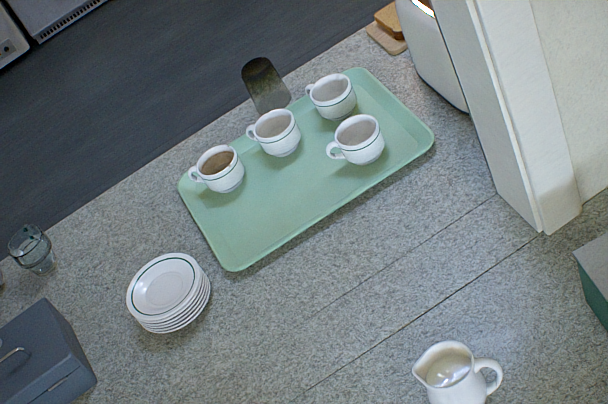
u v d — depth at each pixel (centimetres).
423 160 168.1
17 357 159.8
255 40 382.1
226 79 371.0
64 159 377.5
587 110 136.5
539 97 128.1
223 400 148.8
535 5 121.0
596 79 133.7
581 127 138.0
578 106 135.2
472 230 153.1
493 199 155.8
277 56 368.4
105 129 380.4
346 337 148.2
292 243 166.5
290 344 151.5
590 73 132.5
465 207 156.9
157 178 193.6
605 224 143.4
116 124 379.6
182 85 380.1
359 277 155.5
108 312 172.4
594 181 146.4
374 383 140.4
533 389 129.3
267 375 149.0
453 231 154.5
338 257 160.2
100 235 188.3
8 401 153.6
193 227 179.2
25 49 445.8
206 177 177.4
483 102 134.3
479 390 126.2
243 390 148.7
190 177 181.8
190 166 192.1
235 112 198.6
